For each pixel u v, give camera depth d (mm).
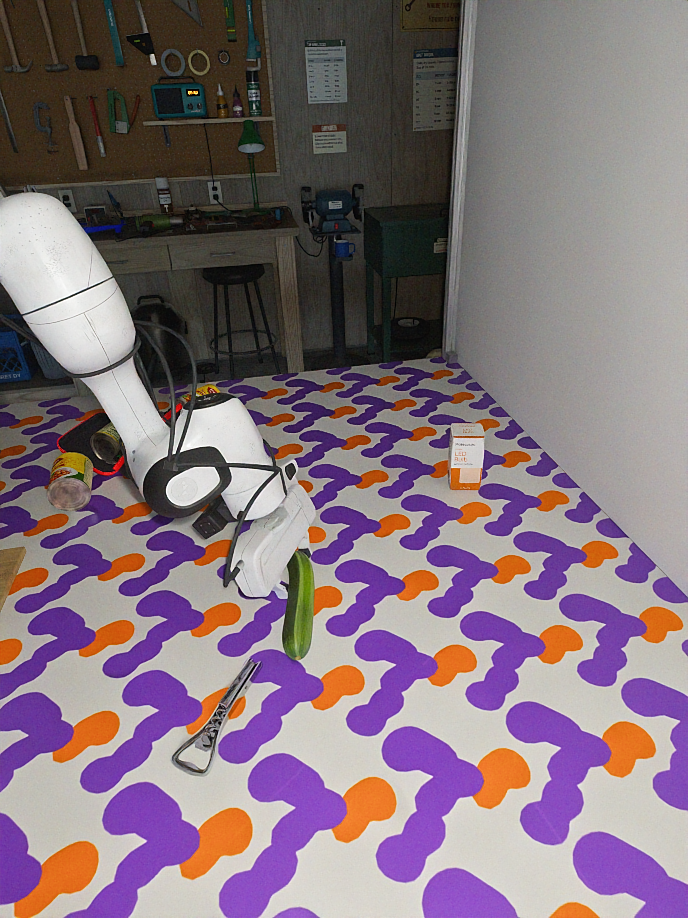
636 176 842
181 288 3476
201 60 2904
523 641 794
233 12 2829
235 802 622
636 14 800
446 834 587
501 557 943
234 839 590
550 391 1166
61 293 611
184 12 2796
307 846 582
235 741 682
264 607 865
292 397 1497
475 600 863
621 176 873
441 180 3425
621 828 587
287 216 3056
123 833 599
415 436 1298
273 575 828
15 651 810
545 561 931
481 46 1261
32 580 934
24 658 799
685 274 775
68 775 654
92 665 784
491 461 1196
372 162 3308
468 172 1414
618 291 916
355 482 1147
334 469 1191
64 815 616
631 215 863
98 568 953
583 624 816
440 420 1360
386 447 1260
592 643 787
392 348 3316
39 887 559
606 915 524
